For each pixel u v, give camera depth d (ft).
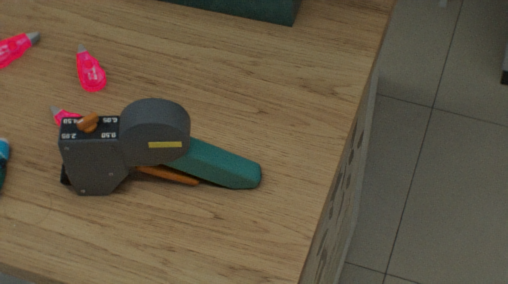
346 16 4.319
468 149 7.383
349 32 4.258
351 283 6.679
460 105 7.654
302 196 3.720
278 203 3.701
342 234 5.716
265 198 3.716
